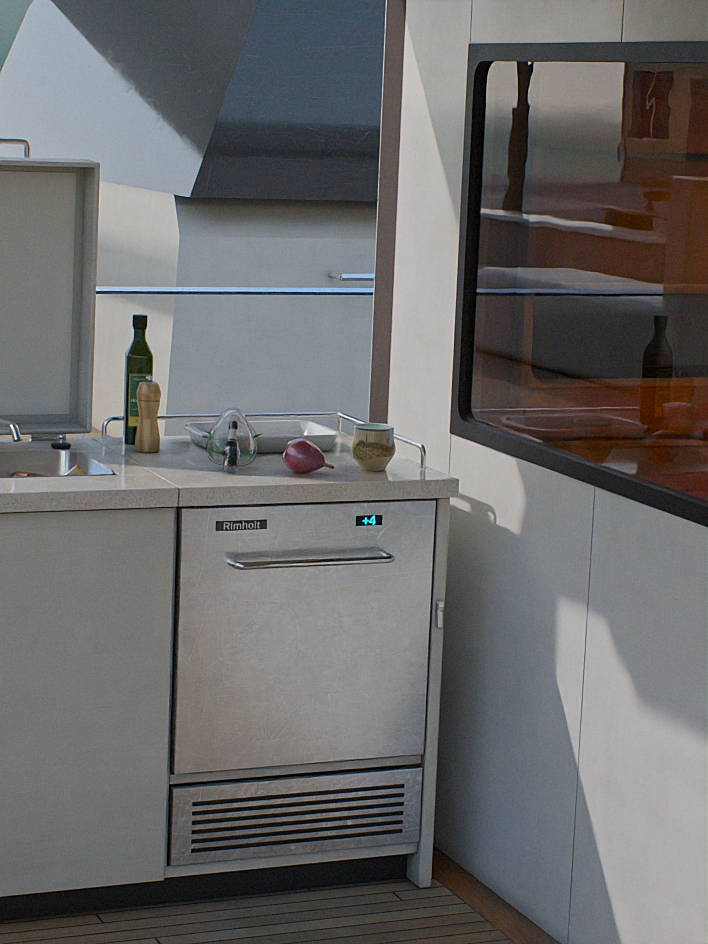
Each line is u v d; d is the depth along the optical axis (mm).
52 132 8996
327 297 7549
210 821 4621
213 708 4579
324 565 4568
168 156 7584
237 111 7305
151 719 4531
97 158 8314
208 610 4538
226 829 4638
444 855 5059
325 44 7417
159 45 8121
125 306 7828
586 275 5428
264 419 7479
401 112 5187
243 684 4596
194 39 7781
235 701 4595
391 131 5243
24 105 9544
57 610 4415
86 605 4436
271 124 7351
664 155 5455
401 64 5180
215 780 4894
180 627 4521
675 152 5411
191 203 7443
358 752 4724
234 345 7428
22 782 4447
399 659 4725
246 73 7313
